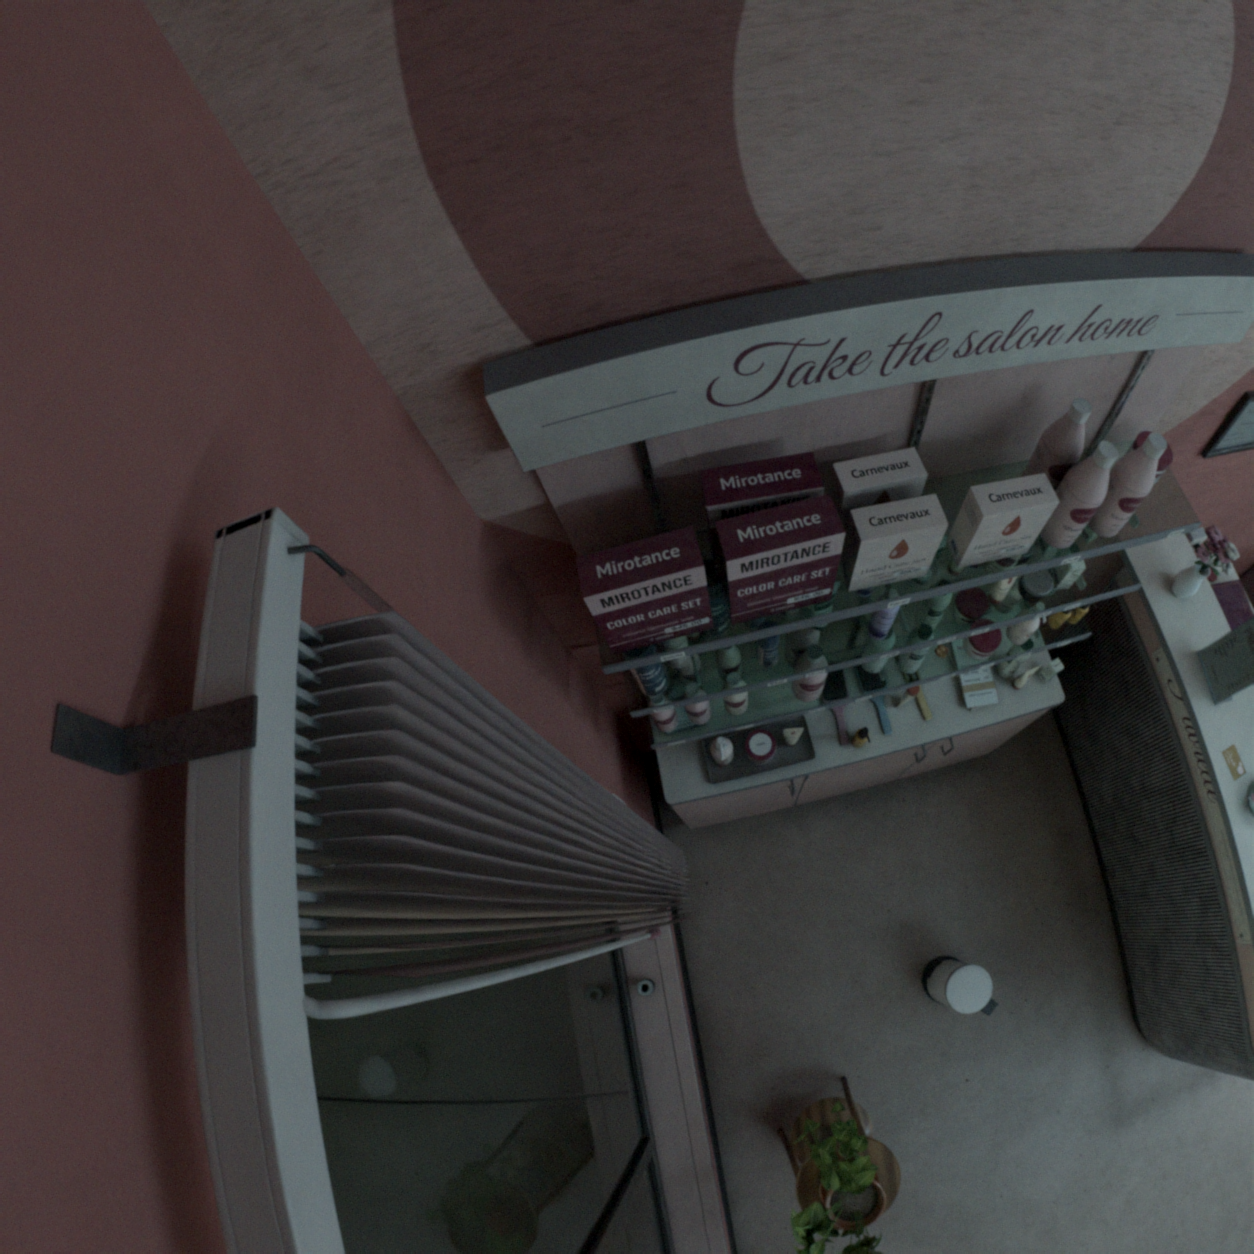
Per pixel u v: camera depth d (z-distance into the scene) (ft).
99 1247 0.477
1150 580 4.751
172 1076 0.771
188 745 0.860
